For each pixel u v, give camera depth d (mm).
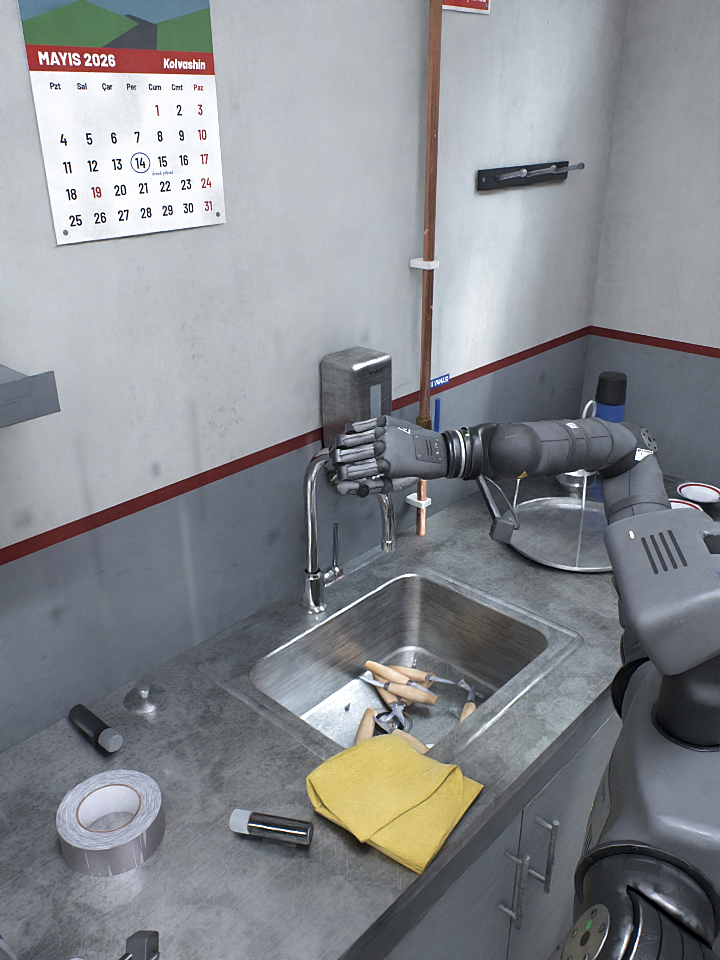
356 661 1614
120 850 1005
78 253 1083
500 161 1711
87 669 1294
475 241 1727
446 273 1685
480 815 1101
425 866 1013
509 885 1384
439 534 1819
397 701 1541
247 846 1057
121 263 1134
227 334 1308
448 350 1769
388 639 1678
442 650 1671
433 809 1092
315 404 1507
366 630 1615
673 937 634
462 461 951
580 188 1980
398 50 1404
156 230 1156
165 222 1162
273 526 1519
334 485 940
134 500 1267
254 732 1249
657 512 784
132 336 1180
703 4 1790
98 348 1145
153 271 1175
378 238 1503
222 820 1096
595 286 2177
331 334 1485
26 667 1209
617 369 2210
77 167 1045
